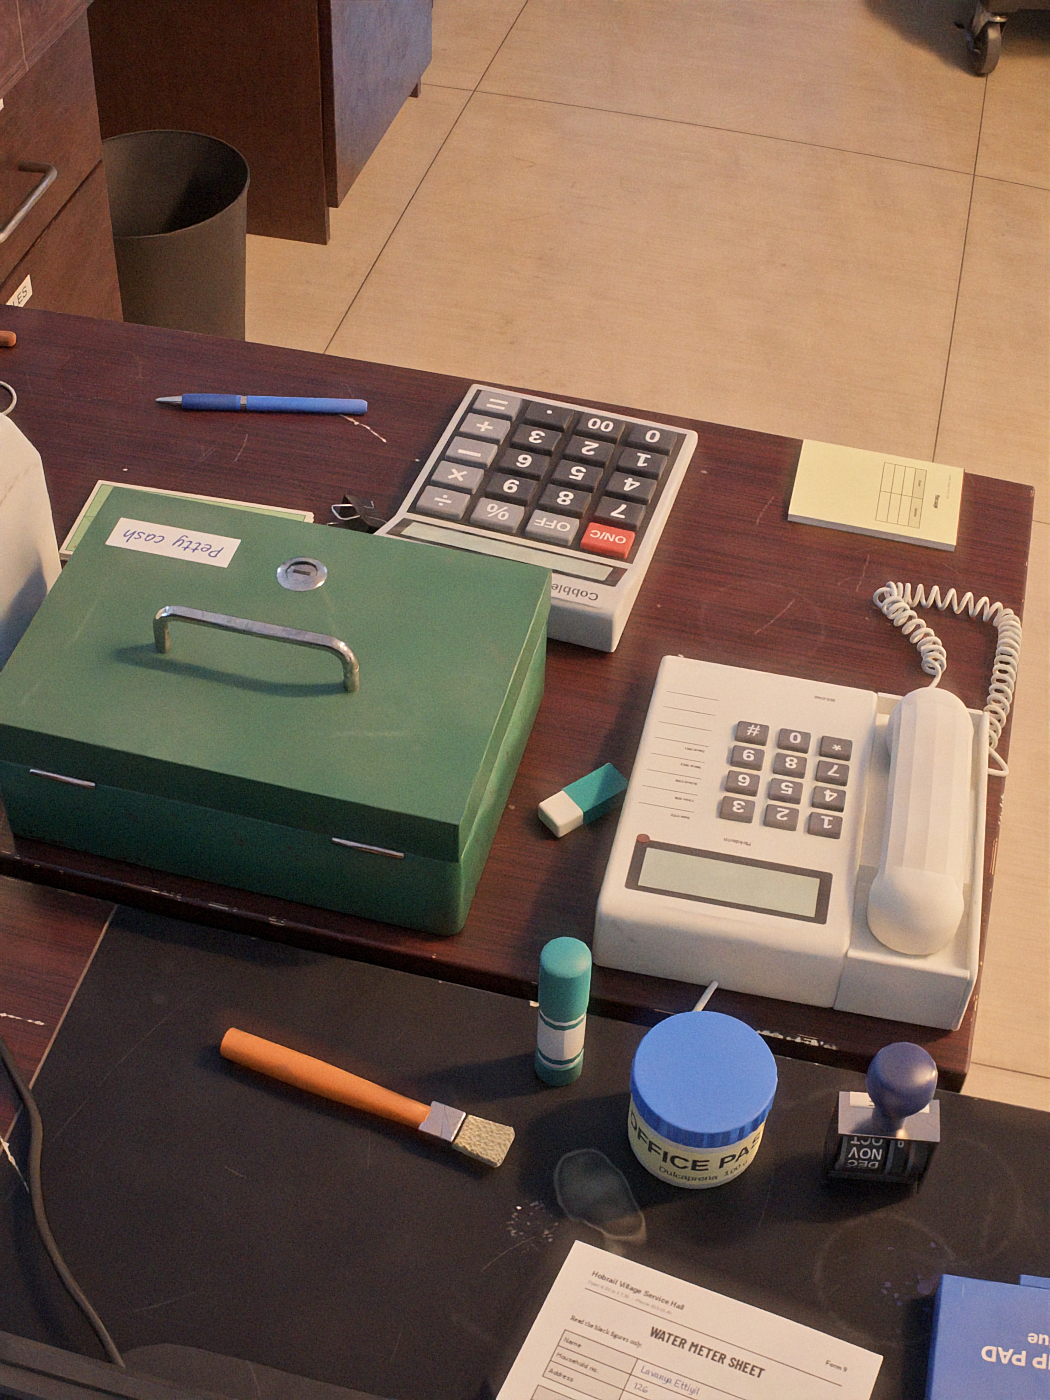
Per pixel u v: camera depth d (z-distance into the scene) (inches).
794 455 48.58
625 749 41.75
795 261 106.17
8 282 67.02
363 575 39.89
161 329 51.53
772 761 39.91
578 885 39.24
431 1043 36.59
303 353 50.89
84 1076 35.80
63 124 68.26
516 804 40.63
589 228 107.70
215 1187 34.33
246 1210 34.04
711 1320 32.23
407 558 40.27
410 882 37.16
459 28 124.01
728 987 37.31
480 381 50.24
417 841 36.18
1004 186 112.84
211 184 94.47
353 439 48.51
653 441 47.55
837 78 121.05
